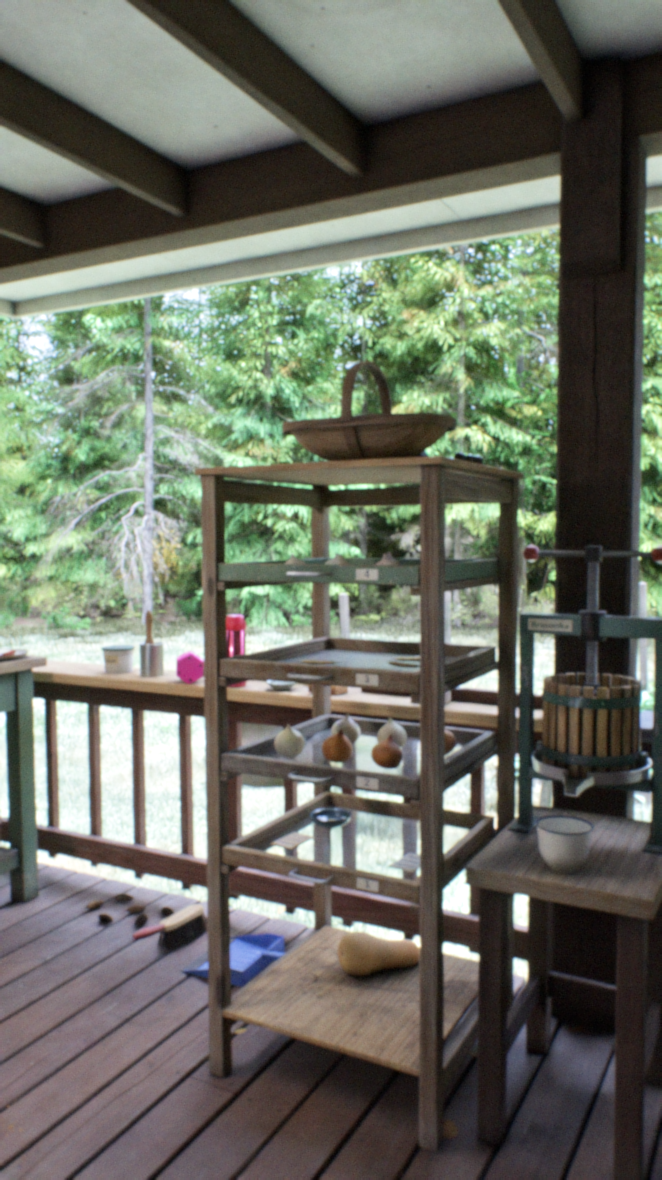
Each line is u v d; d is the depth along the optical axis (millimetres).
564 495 2255
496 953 1837
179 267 3763
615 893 1685
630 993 1711
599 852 1901
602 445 2203
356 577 1851
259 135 2524
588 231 2150
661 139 2145
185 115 2402
